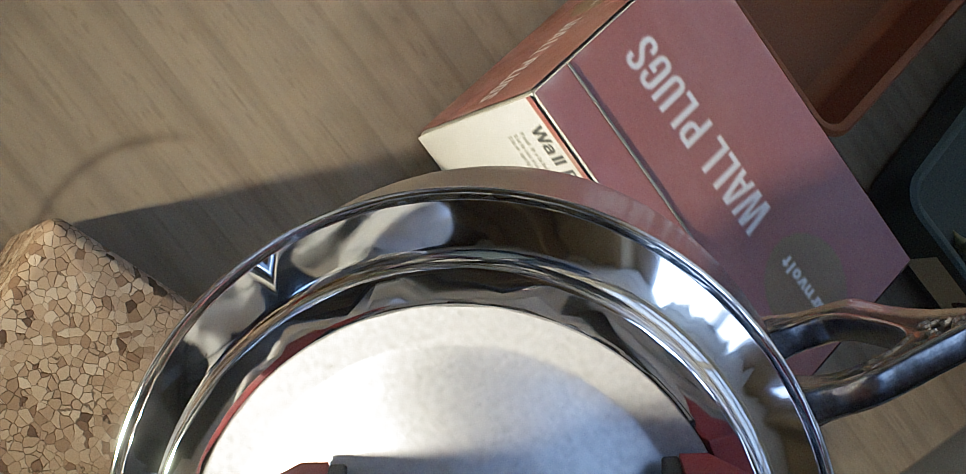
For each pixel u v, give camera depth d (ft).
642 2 1.172
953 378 1.487
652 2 1.176
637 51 1.164
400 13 1.264
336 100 1.229
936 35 1.528
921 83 1.512
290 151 1.207
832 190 1.234
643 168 1.153
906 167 1.425
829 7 1.452
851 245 1.236
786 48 1.424
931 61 1.521
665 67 1.174
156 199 1.154
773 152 1.211
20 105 1.117
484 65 1.294
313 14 1.229
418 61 1.266
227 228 1.176
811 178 1.226
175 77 1.172
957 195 1.498
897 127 1.491
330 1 1.237
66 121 1.130
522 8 1.317
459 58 1.284
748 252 1.190
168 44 1.172
